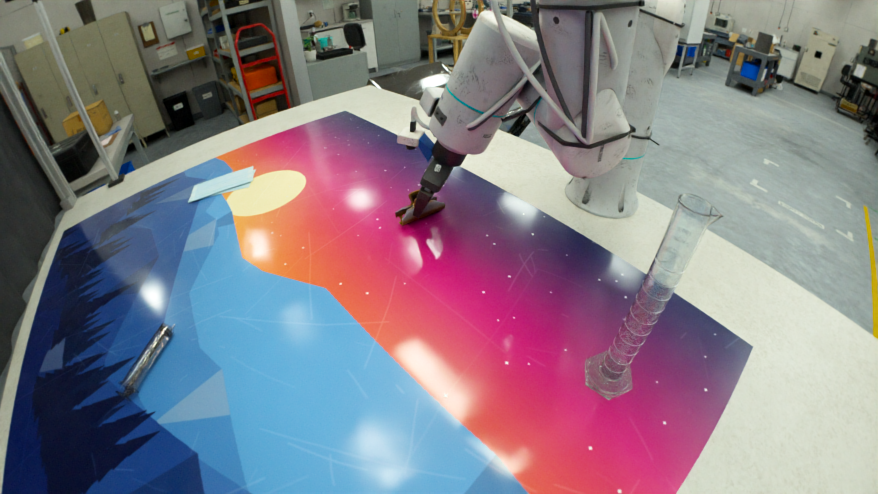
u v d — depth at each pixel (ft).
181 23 11.745
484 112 1.487
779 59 18.156
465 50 1.373
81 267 1.976
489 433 1.176
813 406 1.043
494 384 1.324
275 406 1.265
